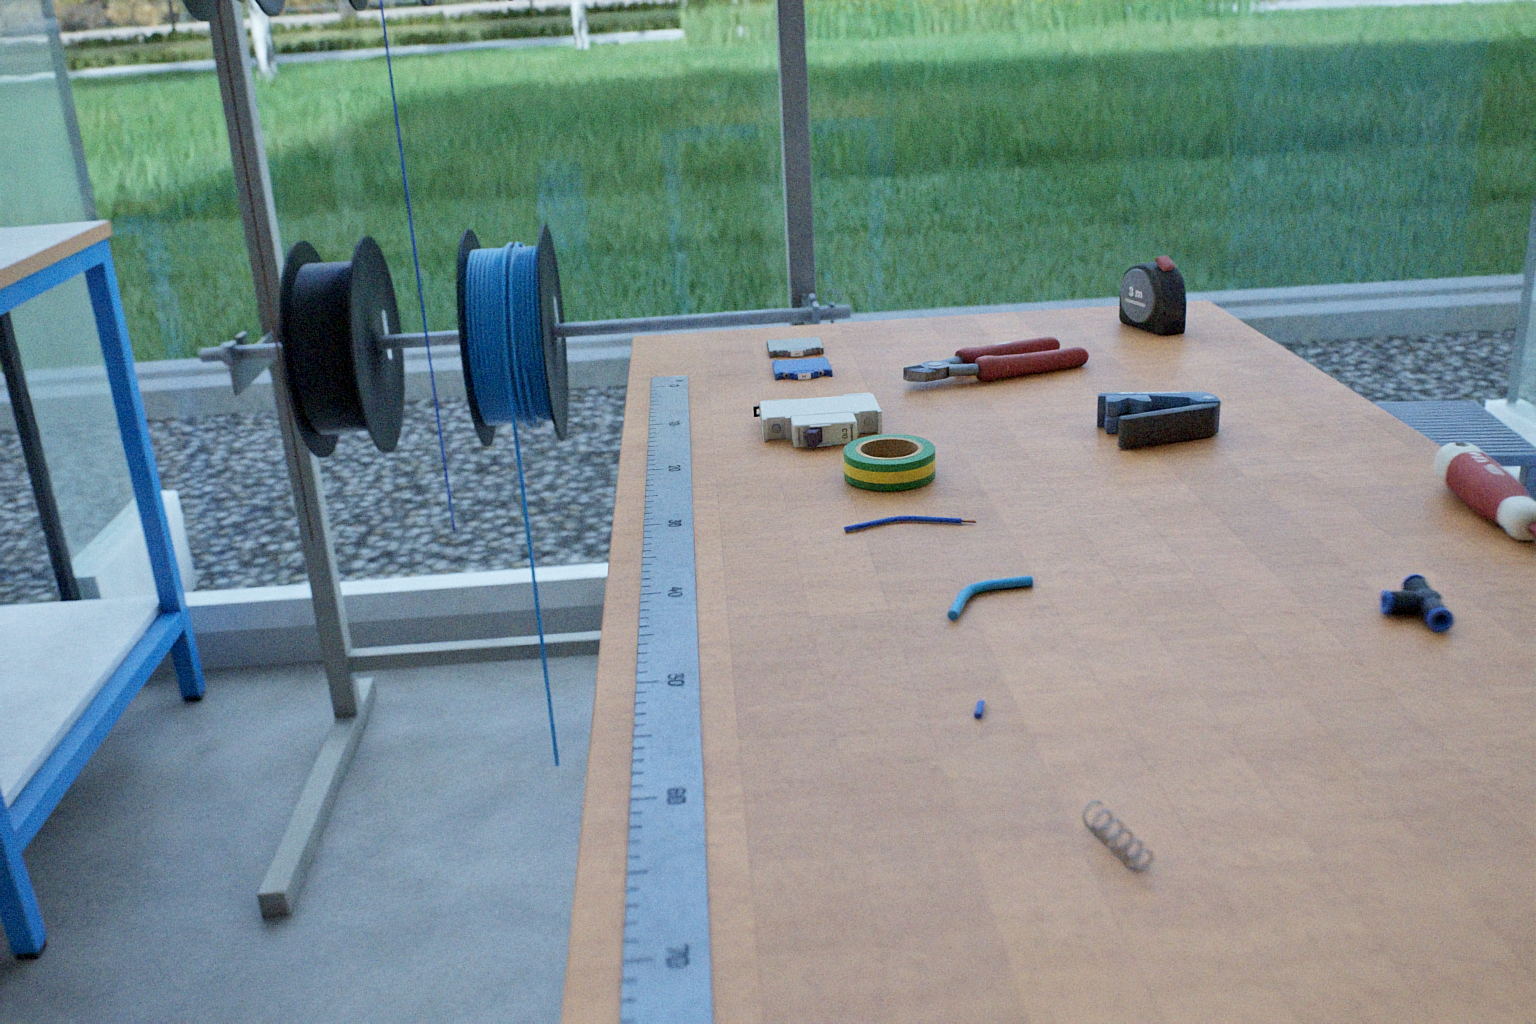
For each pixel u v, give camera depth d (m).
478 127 10.524
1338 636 0.667
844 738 0.603
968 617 0.708
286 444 2.131
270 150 10.234
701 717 0.627
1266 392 1.034
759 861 0.523
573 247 6.636
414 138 10.274
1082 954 0.465
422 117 12.239
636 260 6.276
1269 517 0.810
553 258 1.971
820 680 0.653
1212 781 0.557
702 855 0.527
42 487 2.447
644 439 1.003
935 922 0.485
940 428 0.993
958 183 8.112
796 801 0.560
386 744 2.297
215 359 1.885
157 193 9.013
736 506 0.869
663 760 0.592
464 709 2.396
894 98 11.190
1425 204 6.788
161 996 1.733
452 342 1.898
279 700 2.457
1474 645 0.651
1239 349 1.147
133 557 2.747
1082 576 0.747
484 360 1.797
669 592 0.752
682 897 0.503
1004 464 0.916
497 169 9.176
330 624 2.245
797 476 0.915
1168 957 0.461
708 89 12.805
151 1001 1.724
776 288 5.710
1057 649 0.670
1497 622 0.671
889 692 0.639
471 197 8.457
